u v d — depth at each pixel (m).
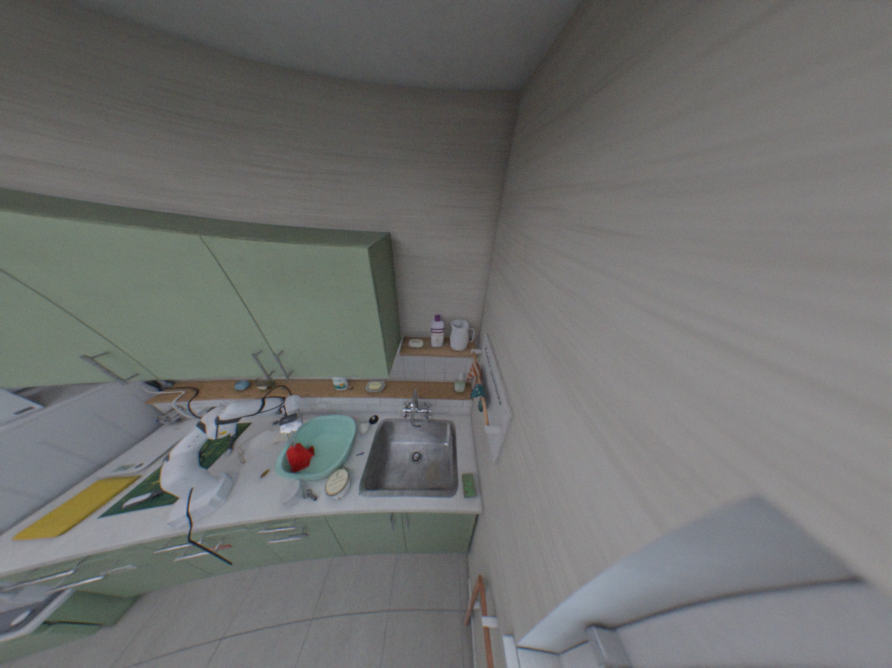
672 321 0.233
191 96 0.782
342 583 1.488
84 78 0.791
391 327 1.042
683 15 0.271
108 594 1.425
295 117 0.784
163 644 1.423
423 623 1.386
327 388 1.438
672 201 0.242
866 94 0.167
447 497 1.109
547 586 0.494
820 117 0.177
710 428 0.209
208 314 0.829
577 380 0.369
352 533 1.305
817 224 0.169
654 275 0.251
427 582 1.486
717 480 0.209
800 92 0.187
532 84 0.651
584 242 0.365
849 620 0.254
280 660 1.338
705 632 0.348
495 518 0.868
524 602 0.619
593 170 0.359
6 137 0.880
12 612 1.306
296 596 1.467
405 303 1.172
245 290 0.773
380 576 1.503
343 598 1.449
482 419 1.123
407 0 0.457
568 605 0.448
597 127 0.363
